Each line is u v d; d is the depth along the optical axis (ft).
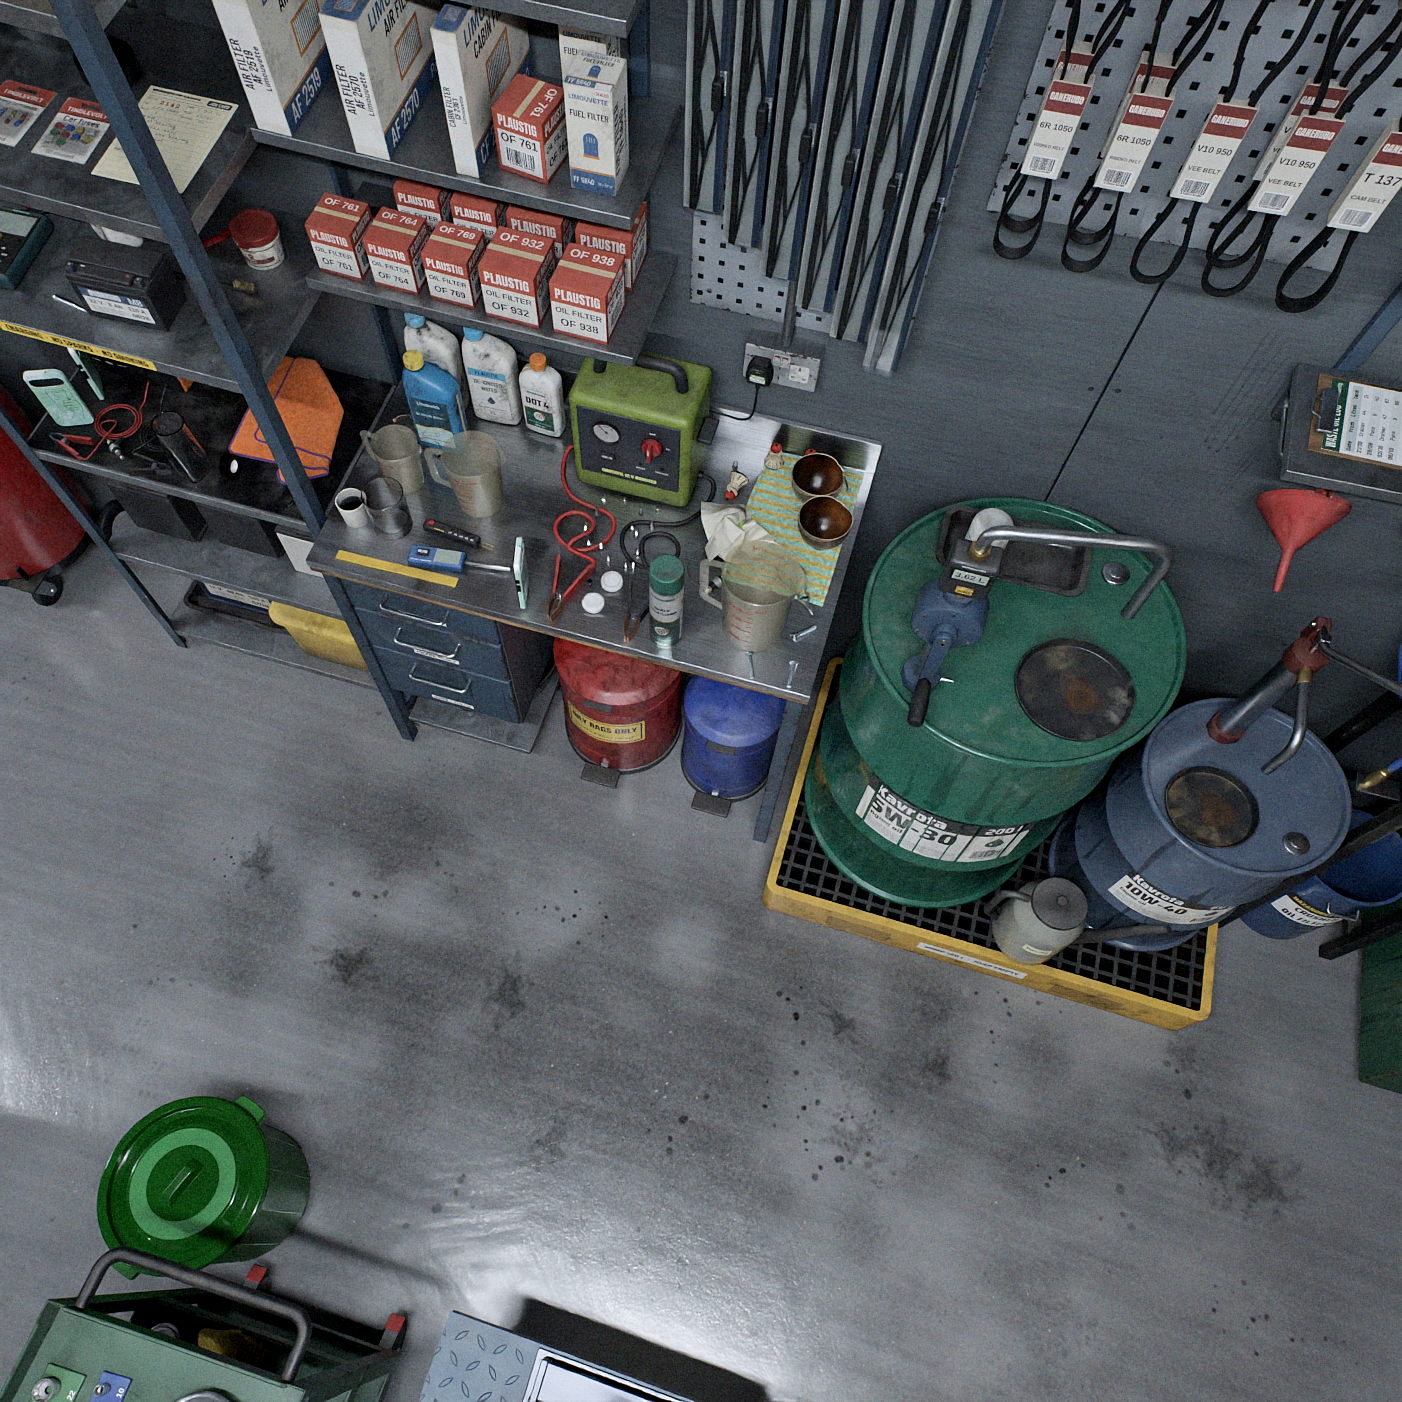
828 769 8.396
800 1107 8.777
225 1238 7.188
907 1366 8.036
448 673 8.600
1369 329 5.789
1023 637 6.788
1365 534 7.067
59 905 9.511
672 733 9.824
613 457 7.334
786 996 9.150
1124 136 4.906
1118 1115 8.759
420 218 6.296
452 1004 9.130
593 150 5.313
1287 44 4.815
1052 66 5.131
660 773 10.019
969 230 5.999
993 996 9.151
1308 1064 8.933
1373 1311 8.215
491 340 7.430
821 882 9.061
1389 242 5.453
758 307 6.812
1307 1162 8.627
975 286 6.288
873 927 9.028
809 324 6.810
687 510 7.667
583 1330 8.128
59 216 7.097
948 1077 8.876
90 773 10.035
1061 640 6.717
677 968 9.251
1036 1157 8.625
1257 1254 8.357
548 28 5.741
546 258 6.156
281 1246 8.375
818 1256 8.329
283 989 9.190
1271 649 8.292
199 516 9.150
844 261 6.013
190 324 6.725
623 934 9.377
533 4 4.674
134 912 9.480
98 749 10.138
